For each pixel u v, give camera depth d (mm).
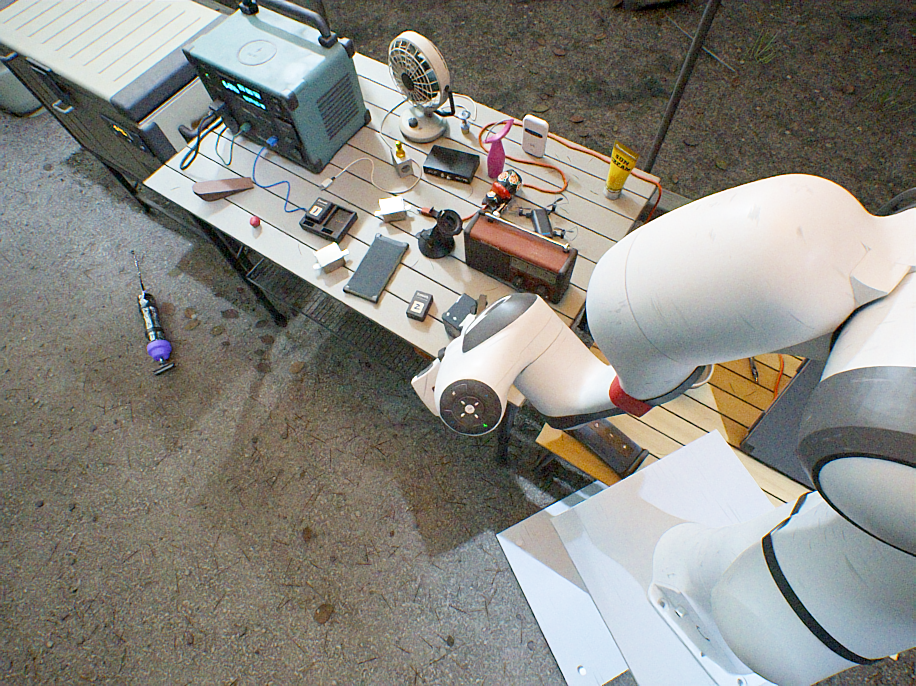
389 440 1621
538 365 551
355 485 1562
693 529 748
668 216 324
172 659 1374
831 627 388
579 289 1013
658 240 313
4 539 1533
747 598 434
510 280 1008
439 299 1016
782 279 249
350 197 1147
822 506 409
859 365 228
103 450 1645
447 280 1035
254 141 1240
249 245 1097
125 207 2112
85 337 1839
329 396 1697
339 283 1043
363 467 1586
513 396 918
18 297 1930
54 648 1397
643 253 322
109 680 1358
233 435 1650
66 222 2089
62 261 1999
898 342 219
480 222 955
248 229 1117
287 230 1111
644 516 809
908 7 2301
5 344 1839
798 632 403
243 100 1099
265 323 1834
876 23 2318
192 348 1800
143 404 1712
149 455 1631
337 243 1082
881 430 200
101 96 1234
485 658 1345
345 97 1125
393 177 1168
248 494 1563
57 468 1625
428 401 694
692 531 738
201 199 1162
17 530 1543
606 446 1062
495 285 1025
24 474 1620
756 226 255
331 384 1716
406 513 1518
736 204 271
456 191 1142
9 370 1790
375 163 1190
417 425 1639
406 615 1398
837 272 245
